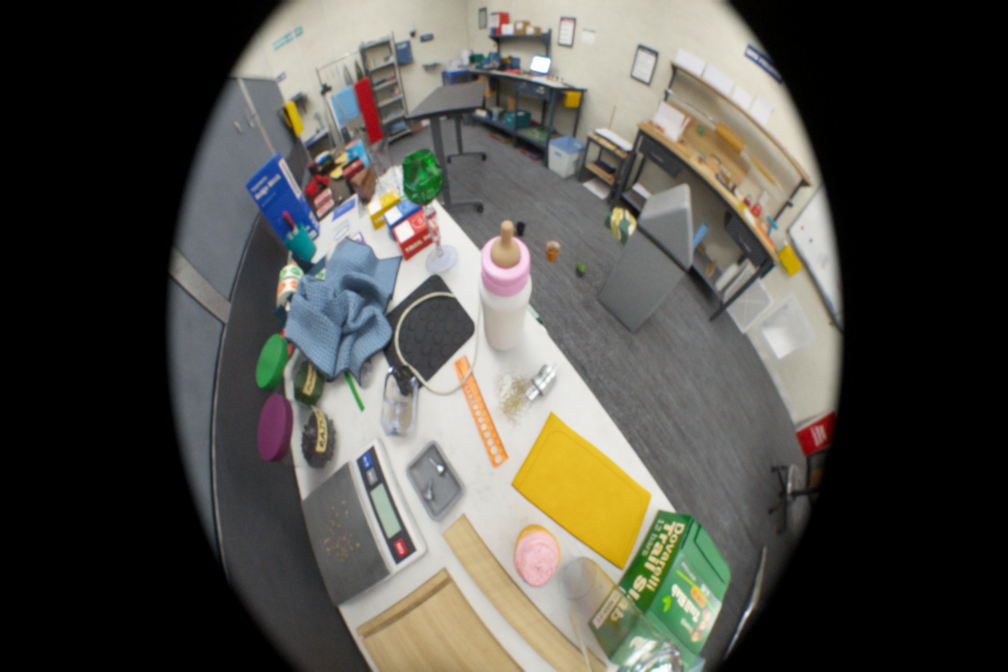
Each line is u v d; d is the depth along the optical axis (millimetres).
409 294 366
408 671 112
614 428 276
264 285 294
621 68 1326
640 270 1023
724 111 771
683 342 1306
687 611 98
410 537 189
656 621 104
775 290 925
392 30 1671
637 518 212
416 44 2059
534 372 313
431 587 174
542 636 148
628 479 238
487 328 290
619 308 1304
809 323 605
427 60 2369
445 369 312
